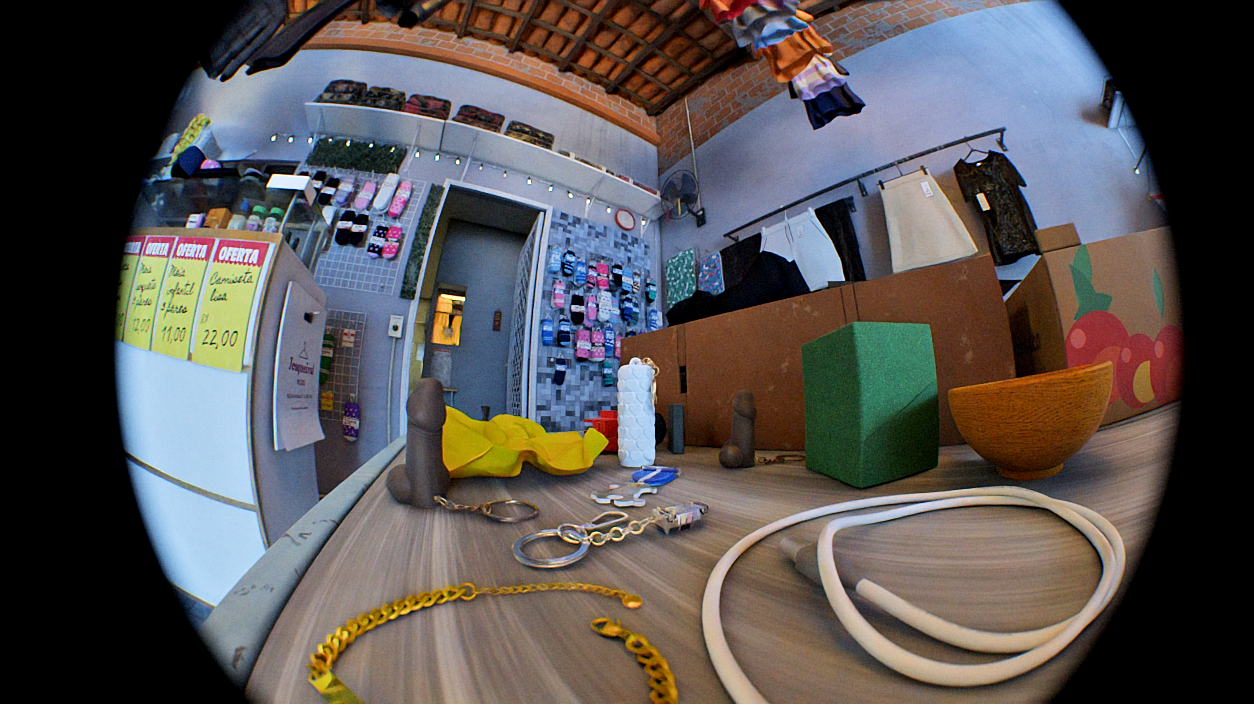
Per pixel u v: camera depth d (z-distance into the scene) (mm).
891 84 1003
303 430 424
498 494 157
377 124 1070
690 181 2077
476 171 1698
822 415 191
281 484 300
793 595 61
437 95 1463
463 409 2521
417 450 117
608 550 100
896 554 65
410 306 1380
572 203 2184
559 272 2040
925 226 948
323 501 75
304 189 316
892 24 813
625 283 2287
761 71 1830
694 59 2130
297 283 383
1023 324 157
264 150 538
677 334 434
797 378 300
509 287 2989
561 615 57
